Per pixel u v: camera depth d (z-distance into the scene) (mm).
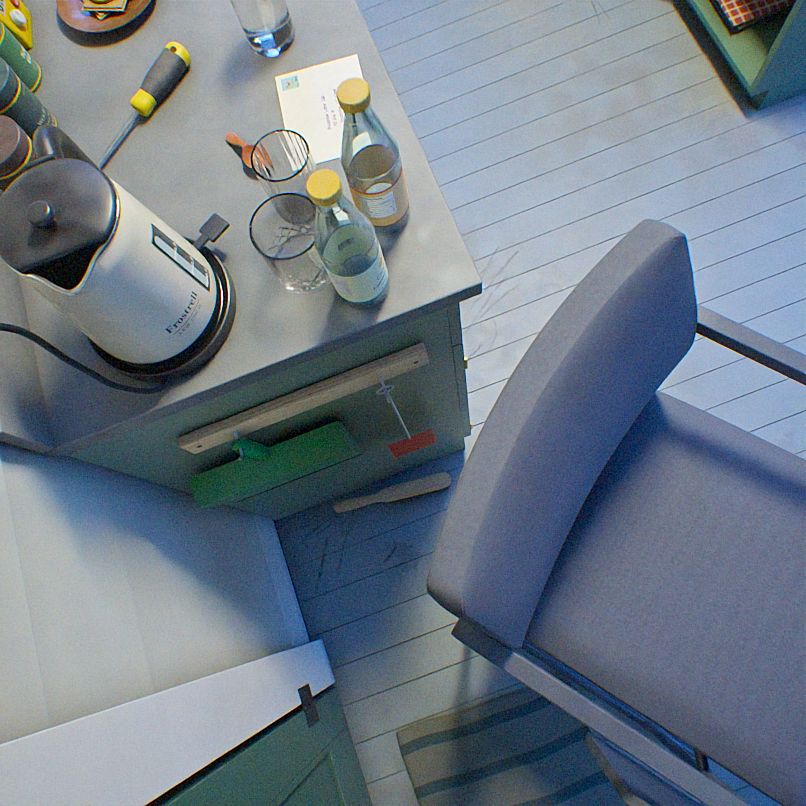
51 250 579
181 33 910
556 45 1891
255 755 955
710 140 1752
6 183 796
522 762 1424
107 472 927
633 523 1085
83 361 796
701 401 1577
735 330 913
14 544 670
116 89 899
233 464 1005
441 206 789
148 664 843
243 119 859
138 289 640
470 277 760
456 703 1473
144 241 627
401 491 1550
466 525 677
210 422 879
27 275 585
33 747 549
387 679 1505
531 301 1698
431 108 1890
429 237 780
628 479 1111
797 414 1541
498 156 1821
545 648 1073
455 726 1457
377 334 804
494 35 1928
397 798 1439
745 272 1646
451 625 1518
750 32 1709
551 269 1714
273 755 1017
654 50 1845
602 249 1710
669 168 1746
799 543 1031
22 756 534
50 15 951
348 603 1560
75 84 911
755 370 1580
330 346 773
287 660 1247
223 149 851
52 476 784
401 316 765
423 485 1548
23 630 637
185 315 711
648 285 745
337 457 1052
